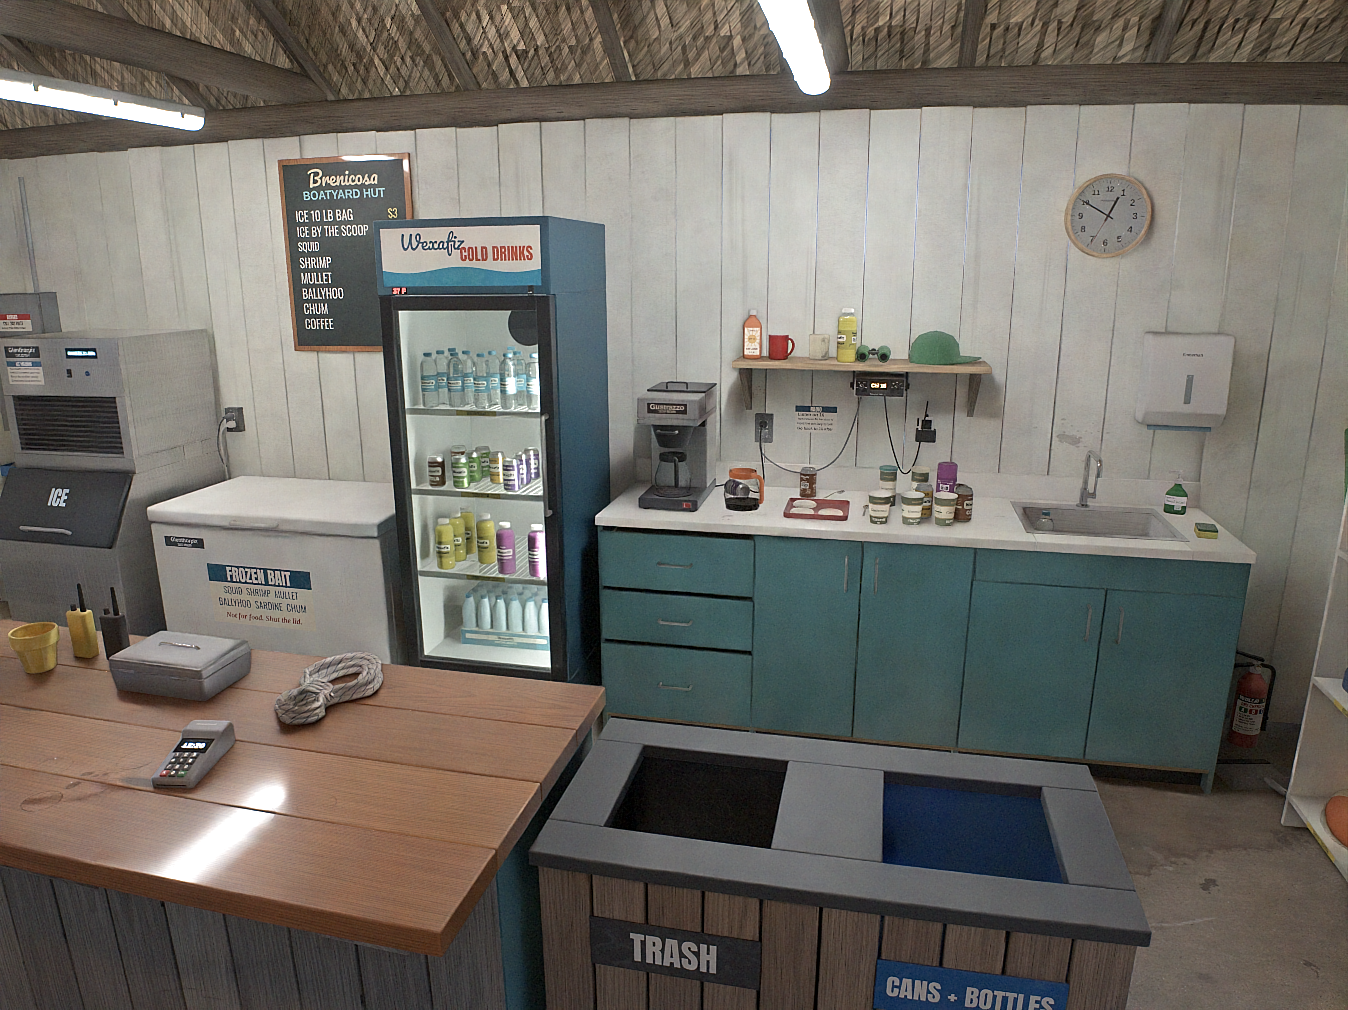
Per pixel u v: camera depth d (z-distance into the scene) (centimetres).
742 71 388.8
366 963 161.2
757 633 337.6
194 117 338.4
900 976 145.3
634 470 397.7
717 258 367.0
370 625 364.9
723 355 376.1
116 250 429.6
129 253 428.3
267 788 158.9
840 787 173.7
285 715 183.9
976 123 333.1
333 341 412.6
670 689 351.7
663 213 367.3
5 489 389.6
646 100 368.2
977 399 357.7
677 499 343.6
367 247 397.5
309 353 419.2
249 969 168.6
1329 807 273.1
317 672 199.2
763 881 146.8
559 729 180.2
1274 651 354.8
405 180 386.1
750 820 194.0
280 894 131.2
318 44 399.3
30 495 385.7
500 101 381.3
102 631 208.7
